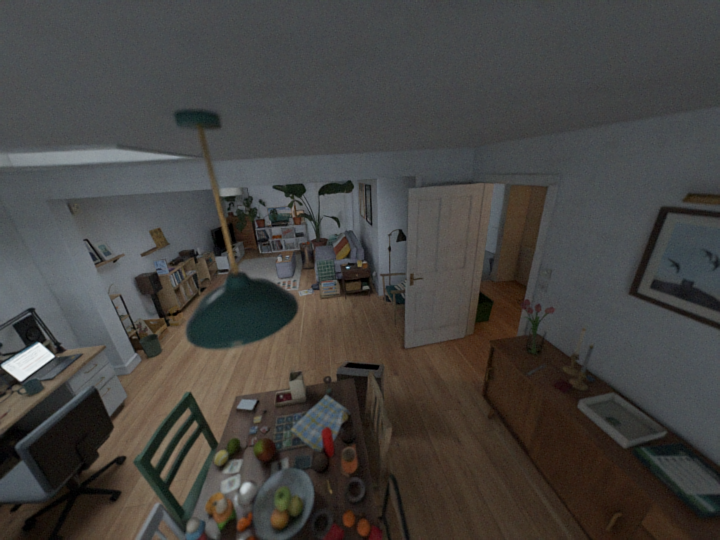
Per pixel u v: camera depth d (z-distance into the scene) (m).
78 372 2.171
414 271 2.846
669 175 1.241
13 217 2.362
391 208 4.087
